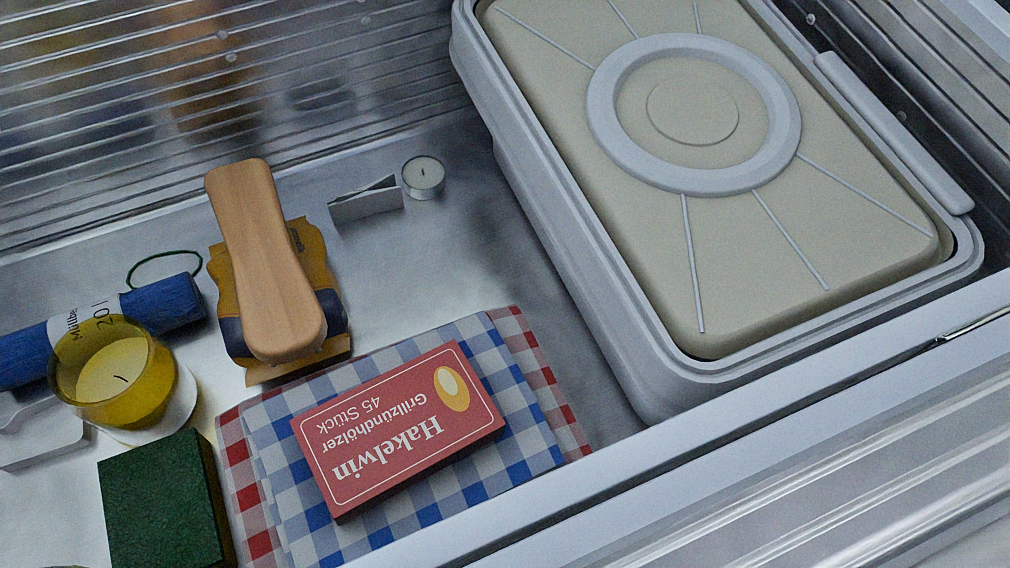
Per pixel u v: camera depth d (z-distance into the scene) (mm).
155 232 587
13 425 497
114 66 475
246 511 435
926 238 412
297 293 466
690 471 238
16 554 462
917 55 438
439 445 421
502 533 244
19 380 500
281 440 440
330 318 512
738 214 417
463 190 615
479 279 572
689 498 235
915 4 427
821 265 401
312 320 458
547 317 556
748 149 442
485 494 430
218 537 439
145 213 593
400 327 549
